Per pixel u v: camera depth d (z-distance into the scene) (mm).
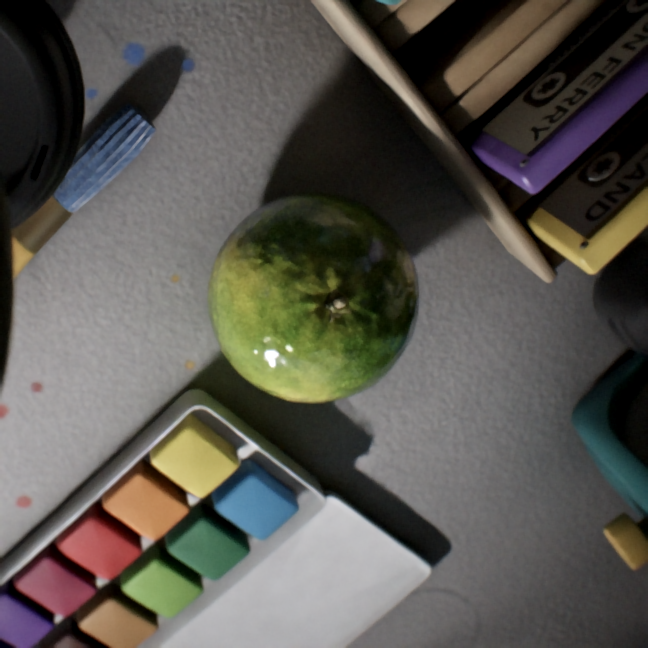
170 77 314
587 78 282
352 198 334
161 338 332
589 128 268
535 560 388
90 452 337
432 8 294
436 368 355
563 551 390
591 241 279
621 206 281
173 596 341
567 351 365
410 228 341
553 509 383
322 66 322
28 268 318
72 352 327
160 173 320
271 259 284
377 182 335
